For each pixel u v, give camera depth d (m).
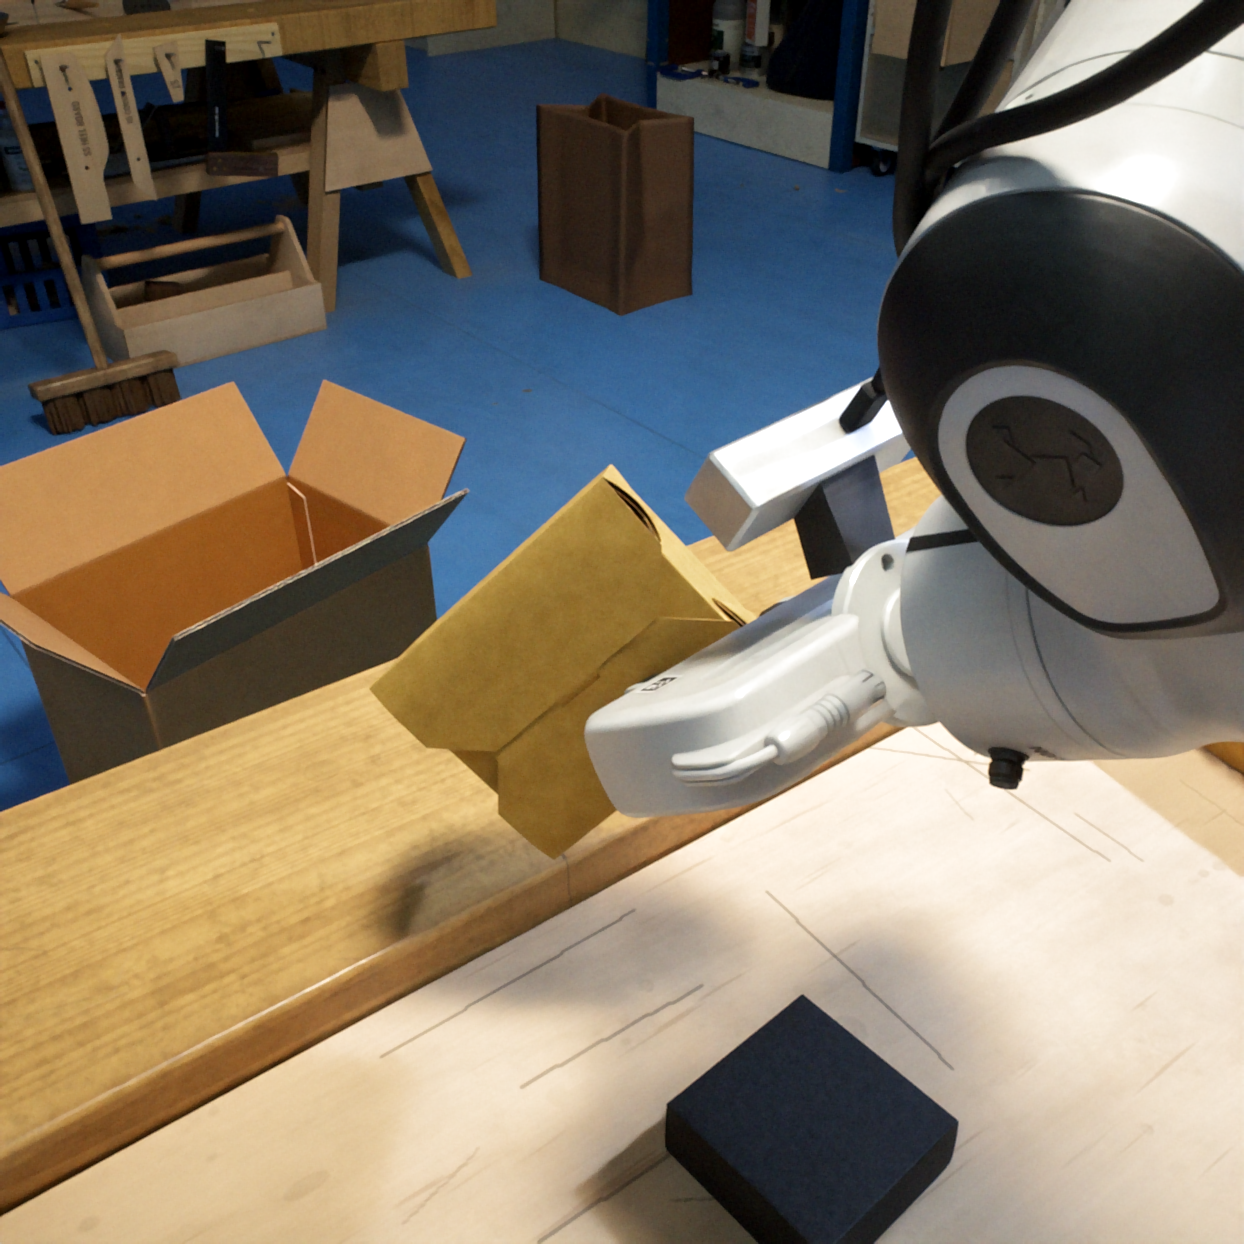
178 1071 0.513
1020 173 0.237
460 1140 0.514
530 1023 0.561
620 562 0.471
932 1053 0.548
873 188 3.869
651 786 0.388
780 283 3.174
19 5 2.822
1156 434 0.228
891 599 0.407
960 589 0.341
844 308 3.029
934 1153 0.481
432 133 4.442
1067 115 0.220
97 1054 0.513
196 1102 0.528
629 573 0.472
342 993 0.550
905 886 0.628
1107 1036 0.555
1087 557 0.261
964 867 0.639
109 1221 0.487
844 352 2.805
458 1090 0.533
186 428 1.535
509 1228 0.483
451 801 0.636
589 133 2.878
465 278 3.209
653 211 2.963
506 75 5.247
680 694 0.383
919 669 0.357
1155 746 0.327
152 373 2.530
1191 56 0.192
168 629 1.552
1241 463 0.231
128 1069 0.507
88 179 2.417
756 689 0.364
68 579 1.420
